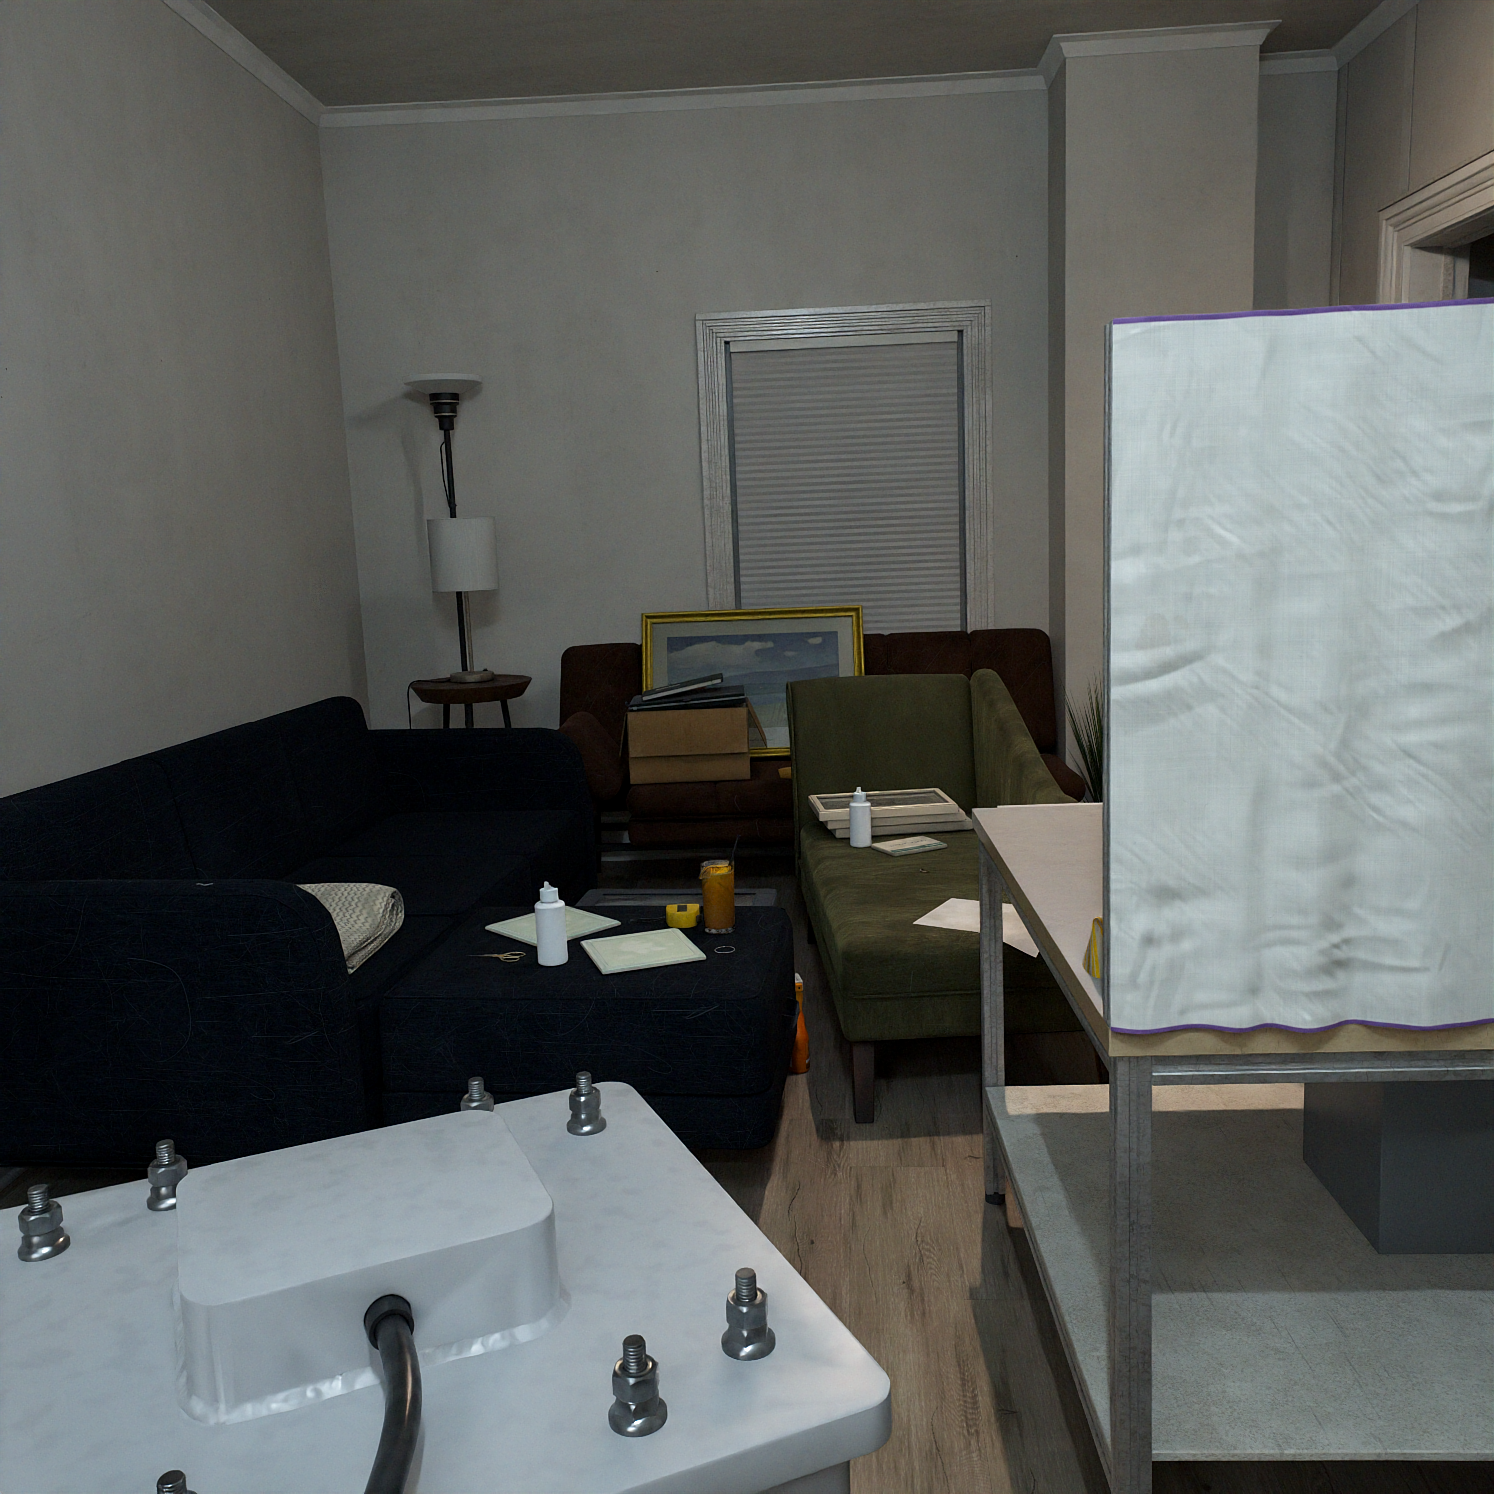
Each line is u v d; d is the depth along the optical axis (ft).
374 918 9.017
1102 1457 5.104
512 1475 2.002
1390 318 4.134
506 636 16.732
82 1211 2.856
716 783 14.440
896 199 15.742
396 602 16.720
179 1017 7.804
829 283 15.918
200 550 12.386
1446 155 12.904
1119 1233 4.700
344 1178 2.529
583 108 15.680
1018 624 16.458
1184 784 4.386
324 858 11.671
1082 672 15.473
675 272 15.968
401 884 10.615
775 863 16.566
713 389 16.117
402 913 9.507
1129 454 4.215
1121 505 4.245
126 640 10.996
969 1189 8.420
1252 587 4.256
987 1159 8.178
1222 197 14.613
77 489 10.347
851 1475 5.974
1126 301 14.818
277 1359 2.181
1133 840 4.399
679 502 16.389
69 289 10.351
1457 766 4.314
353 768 12.885
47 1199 2.698
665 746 14.232
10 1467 2.077
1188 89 14.458
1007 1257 7.644
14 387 9.583
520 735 13.340
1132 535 4.251
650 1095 8.017
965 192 15.700
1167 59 14.420
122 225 11.199
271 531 14.039
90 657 10.443
